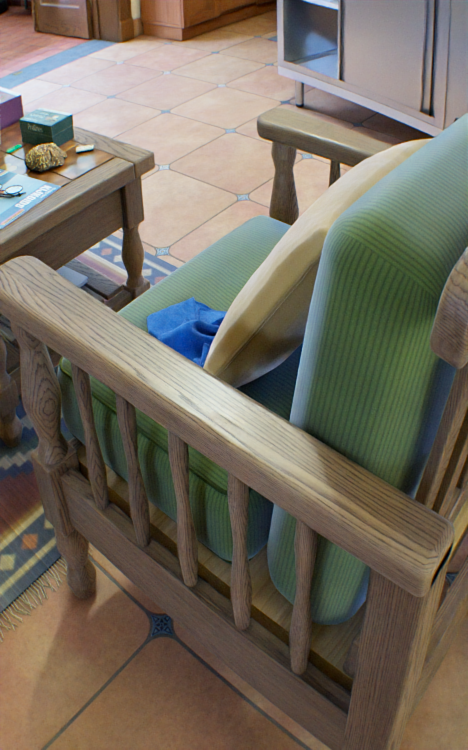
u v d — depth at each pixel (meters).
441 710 1.133
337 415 0.722
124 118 3.335
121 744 1.120
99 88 3.749
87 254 2.340
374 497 0.679
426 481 0.709
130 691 1.199
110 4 4.423
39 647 1.264
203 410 0.784
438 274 0.613
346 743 0.841
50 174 1.655
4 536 1.461
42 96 3.747
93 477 1.077
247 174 2.762
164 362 0.849
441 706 1.139
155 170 2.834
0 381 1.576
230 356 0.993
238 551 0.870
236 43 4.310
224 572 1.029
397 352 0.640
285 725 1.141
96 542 1.175
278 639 0.935
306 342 0.751
